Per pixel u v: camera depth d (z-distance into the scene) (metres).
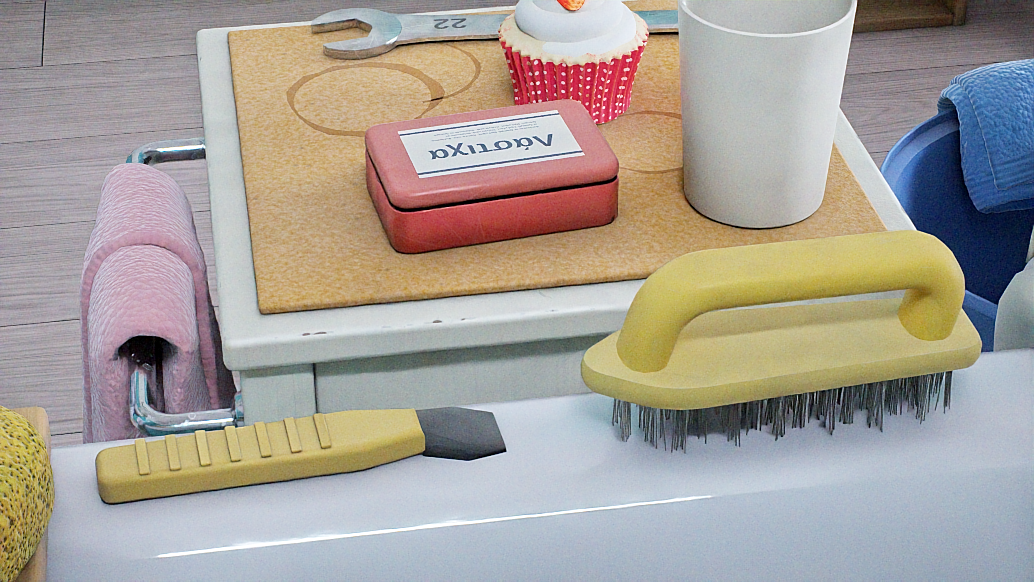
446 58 1.025
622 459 0.773
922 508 0.776
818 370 0.760
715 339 0.775
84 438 1.014
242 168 0.944
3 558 0.663
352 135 0.959
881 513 0.774
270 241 0.882
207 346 0.981
